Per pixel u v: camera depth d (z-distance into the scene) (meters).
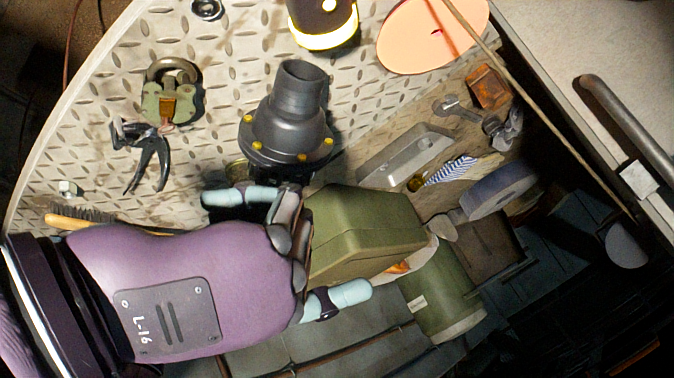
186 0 0.263
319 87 0.374
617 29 0.540
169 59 0.269
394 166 0.729
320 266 0.535
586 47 0.537
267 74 0.378
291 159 0.341
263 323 0.101
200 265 0.089
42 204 0.208
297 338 0.848
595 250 2.298
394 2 0.431
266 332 0.102
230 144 0.405
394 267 0.943
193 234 0.097
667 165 0.377
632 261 0.504
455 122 0.758
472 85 0.645
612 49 0.526
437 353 1.361
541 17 0.580
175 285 0.077
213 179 0.423
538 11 0.586
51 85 0.691
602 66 0.517
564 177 1.592
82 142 0.239
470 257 1.582
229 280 0.095
